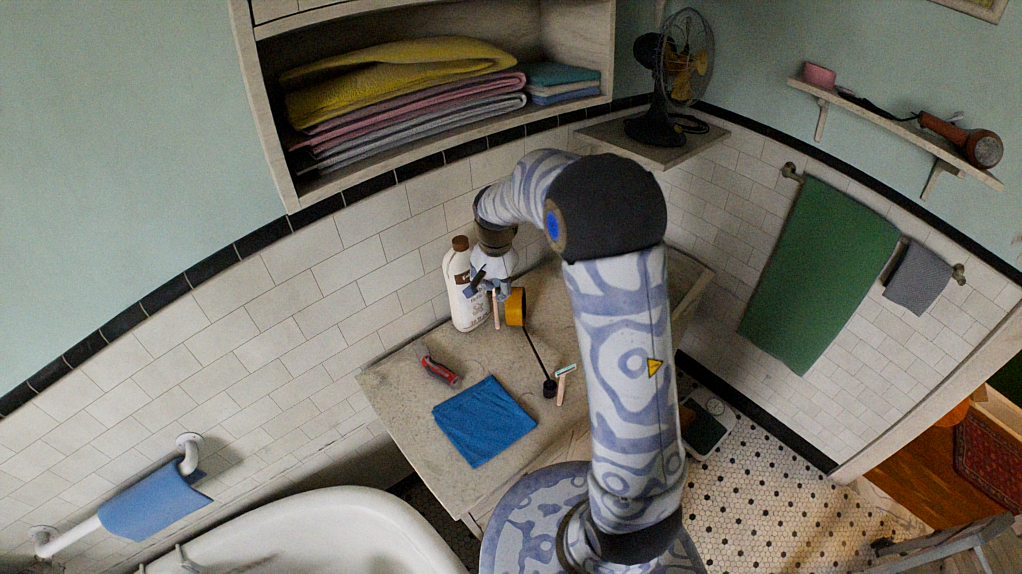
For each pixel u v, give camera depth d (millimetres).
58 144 218
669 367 272
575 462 581
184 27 286
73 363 313
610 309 258
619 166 248
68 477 328
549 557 446
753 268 1183
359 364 843
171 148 360
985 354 471
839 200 748
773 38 741
